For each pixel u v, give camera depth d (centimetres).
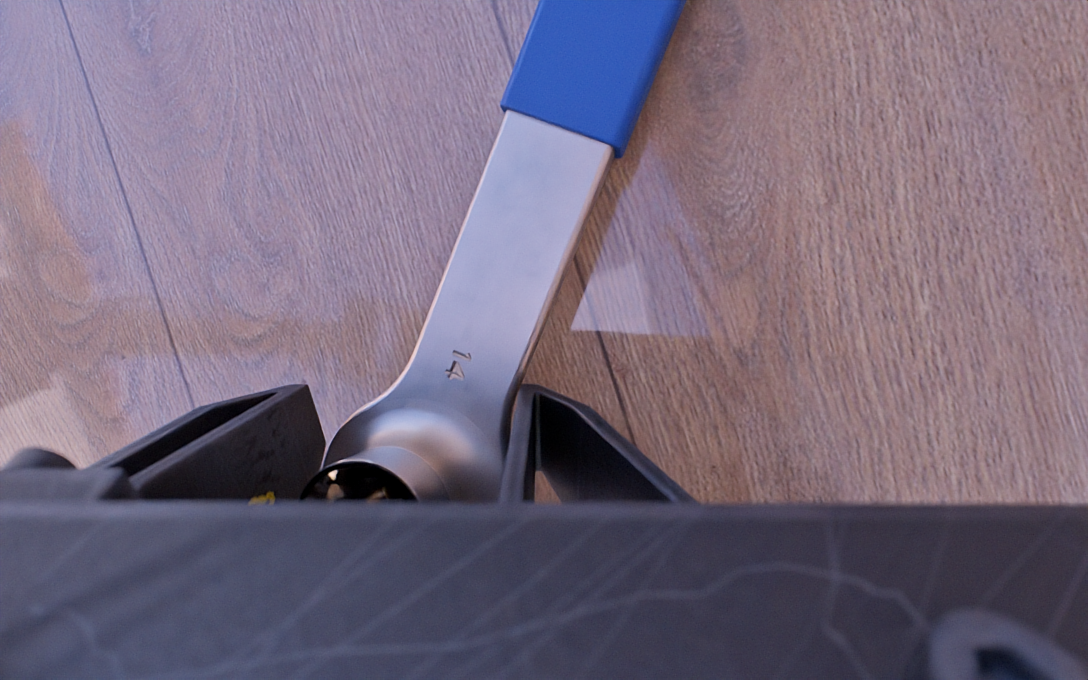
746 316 10.0
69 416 13.3
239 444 7.4
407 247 11.2
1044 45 8.8
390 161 11.2
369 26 11.0
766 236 9.8
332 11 11.2
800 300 9.8
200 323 12.4
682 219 10.1
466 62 10.7
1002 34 8.9
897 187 9.4
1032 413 9.2
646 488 7.1
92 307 12.9
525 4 10.4
